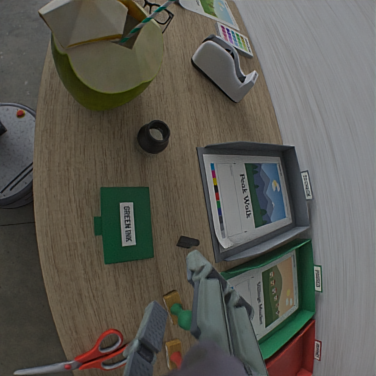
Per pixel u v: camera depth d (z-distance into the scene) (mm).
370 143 356
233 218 408
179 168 367
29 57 908
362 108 360
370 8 265
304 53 466
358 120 374
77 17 138
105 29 162
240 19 632
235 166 438
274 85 586
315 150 493
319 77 444
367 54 315
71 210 259
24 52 889
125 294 276
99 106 255
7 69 827
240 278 394
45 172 246
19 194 649
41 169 244
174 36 425
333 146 444
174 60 409
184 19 459
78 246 255
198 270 104
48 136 254
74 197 264
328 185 467
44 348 716
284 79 548
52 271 228
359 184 391
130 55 209
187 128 393
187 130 392
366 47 312
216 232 378
